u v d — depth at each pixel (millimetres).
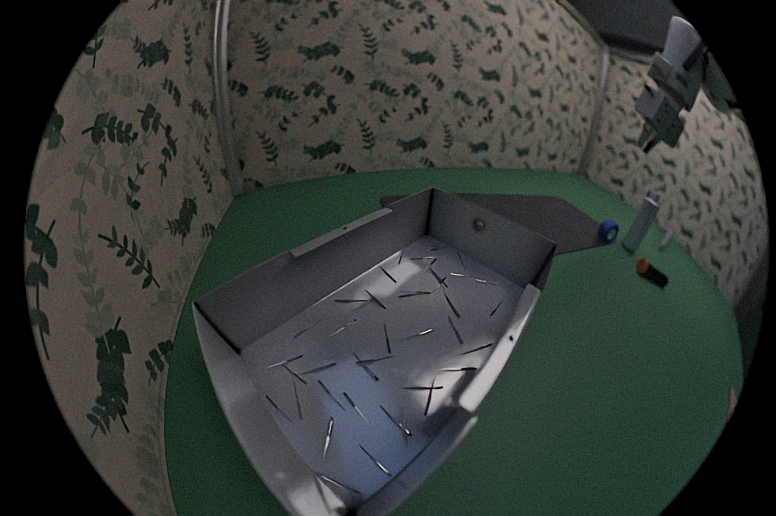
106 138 57
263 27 256
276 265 167
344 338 196
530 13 369
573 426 117
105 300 68
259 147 436
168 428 82
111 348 60
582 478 72
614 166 781
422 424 137
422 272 273
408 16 346
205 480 62
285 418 130
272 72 340
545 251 216
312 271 202
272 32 274
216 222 344
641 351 159
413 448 122
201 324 112
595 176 919
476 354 187
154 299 141
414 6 328
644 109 161
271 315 185
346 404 147
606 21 500
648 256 351
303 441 118
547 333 205
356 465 109
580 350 182
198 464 71
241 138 402
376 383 164
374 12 319
